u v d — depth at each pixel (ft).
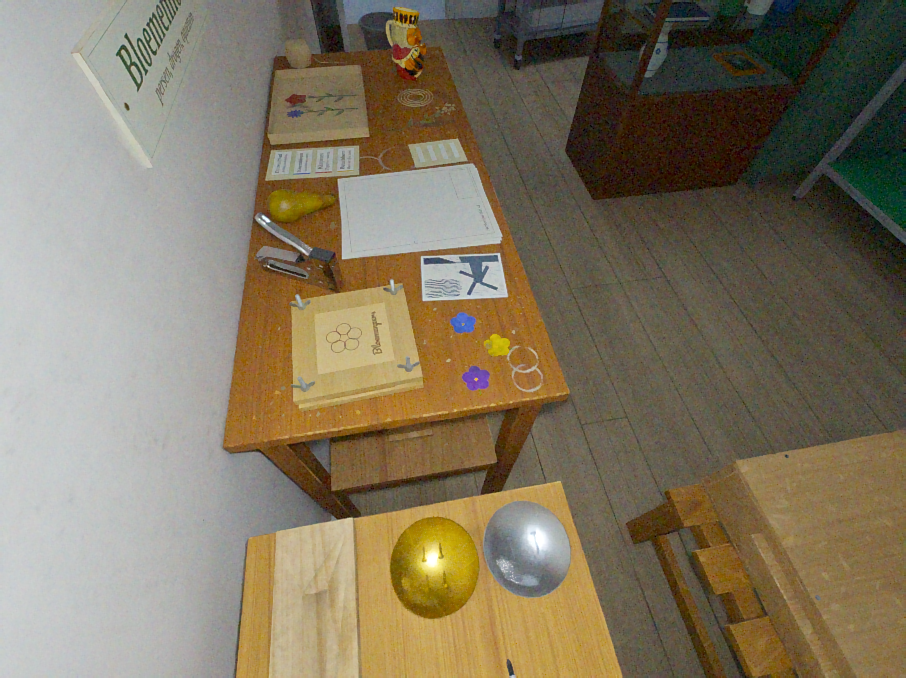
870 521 2.524
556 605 1.537
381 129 3.309
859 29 5.277
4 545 0.871
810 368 5.179
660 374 5.101
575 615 1.520
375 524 1.683
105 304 1.268
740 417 4.797
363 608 1.523
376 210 2.732
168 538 1.416
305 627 1.440
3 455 0.895
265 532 2.250
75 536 1.047
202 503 1.660
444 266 2.477
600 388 4.981
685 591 3.399
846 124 6.391
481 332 2.220
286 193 2.539
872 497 2.603
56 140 1.164
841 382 5.074
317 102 3.509
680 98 5.705
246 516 2.043
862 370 5.174
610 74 5.988
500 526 1.676
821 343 5.393
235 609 1.808
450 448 3.137
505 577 1.565
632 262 6.161
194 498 1.608
